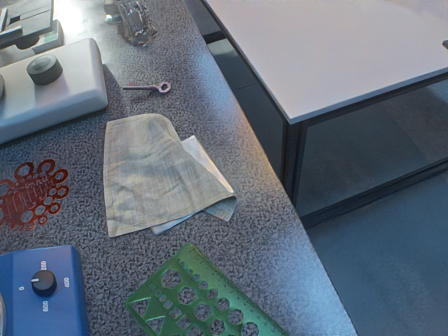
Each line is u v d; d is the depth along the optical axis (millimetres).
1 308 318
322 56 745
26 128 525
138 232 425
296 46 775
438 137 1551
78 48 596
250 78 1922
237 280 377
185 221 427
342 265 1262
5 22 469
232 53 2076
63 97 519
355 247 1296
